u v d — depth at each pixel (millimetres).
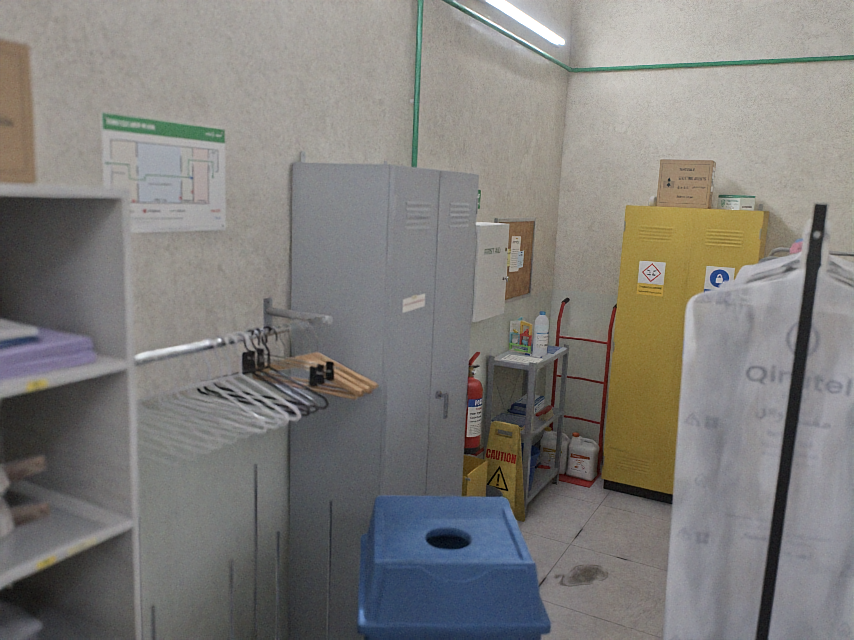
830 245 4166
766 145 4256
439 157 3324
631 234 4250
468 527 2178
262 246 2333
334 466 2483
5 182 1232
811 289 1694
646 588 3424
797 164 4192
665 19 4431
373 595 1877
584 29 4674
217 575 2332
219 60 2076
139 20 1825
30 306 1513
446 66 3278
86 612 1562
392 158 2965
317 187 2360
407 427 2488
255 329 2007
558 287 4991
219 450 2271
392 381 2357
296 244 2434
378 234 2271
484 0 3468
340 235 2342
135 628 1486
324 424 2479
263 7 2206
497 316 4183
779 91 4186
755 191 4317
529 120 4255
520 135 4159
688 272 4123
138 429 1978
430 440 2653
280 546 2611
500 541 2098
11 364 1228
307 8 2387
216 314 2187
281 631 2680
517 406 4438
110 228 1359
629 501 4415
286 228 2427
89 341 1343
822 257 1931
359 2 2636
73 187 1240
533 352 4243
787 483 1776
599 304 4868
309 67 2432
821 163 4133
